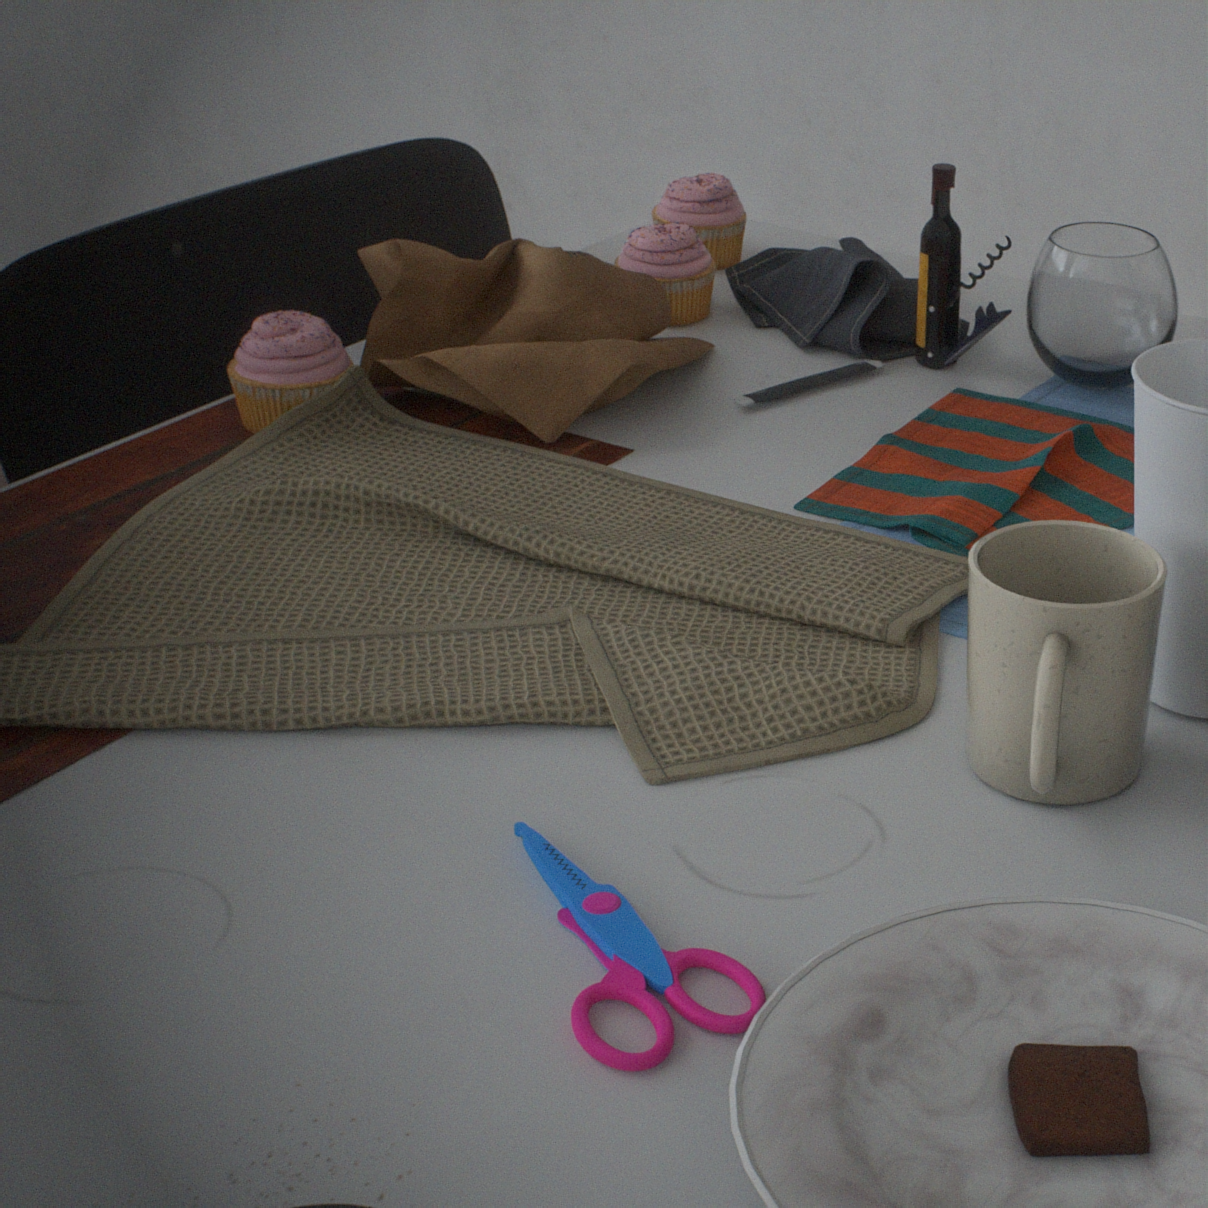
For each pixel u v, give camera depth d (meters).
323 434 1.213
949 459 1.243
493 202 1.524
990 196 2.656
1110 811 0.934
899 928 0.819
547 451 1.217
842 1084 0.750
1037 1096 0.753
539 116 2.898
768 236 1.575
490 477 1.183
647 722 0.961
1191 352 0.996
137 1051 0.770
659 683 0.979
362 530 1.118
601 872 0.874
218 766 0.928
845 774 0.948
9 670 0.975
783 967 0.827
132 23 3.133
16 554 1.080
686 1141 0.742
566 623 1.039
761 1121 0.723
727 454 1.238
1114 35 2.510
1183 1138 0.747
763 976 0.821
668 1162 0.733
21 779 0.911
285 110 3.077
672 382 1.326
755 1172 0.700
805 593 1.059
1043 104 2.580
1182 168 2.535
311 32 3.005
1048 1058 0.771
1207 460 0.935
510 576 1.086
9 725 0.940
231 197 1.351
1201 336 1.448
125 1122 0.739
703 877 0.875
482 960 0.822
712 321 1.420
